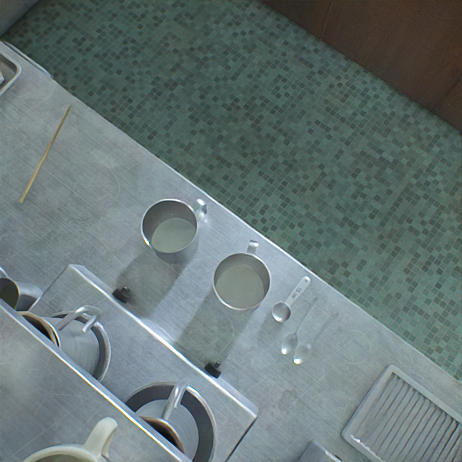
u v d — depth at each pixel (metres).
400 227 1.957
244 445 0.956
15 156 1.109
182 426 0.760
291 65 2.144
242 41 2.173
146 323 0.959
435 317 1.866
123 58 2.145
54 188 1.090
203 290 1.034
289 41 2.175
